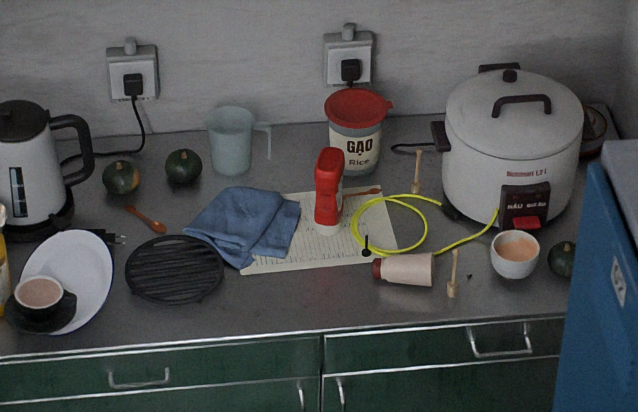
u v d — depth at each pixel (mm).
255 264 3198
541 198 3190
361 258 3214
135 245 3233
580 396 2109
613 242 1910
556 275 3189
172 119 3476
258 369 3121
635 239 1888
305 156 3432
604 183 1967
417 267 3125
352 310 3114
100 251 3065
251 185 3364
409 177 3389
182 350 3065
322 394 3190
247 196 3302
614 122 3594
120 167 3320
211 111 3475
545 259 3221
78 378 3077
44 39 3311
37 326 3033
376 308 3119
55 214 3245
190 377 3112
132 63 3316
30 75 3361
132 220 3284
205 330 3071
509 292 3154
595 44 3489
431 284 3134
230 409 3182
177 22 3325
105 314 3097
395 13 3376
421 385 3206
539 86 3243
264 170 3398
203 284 3158
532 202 3194
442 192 3357
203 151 3439
